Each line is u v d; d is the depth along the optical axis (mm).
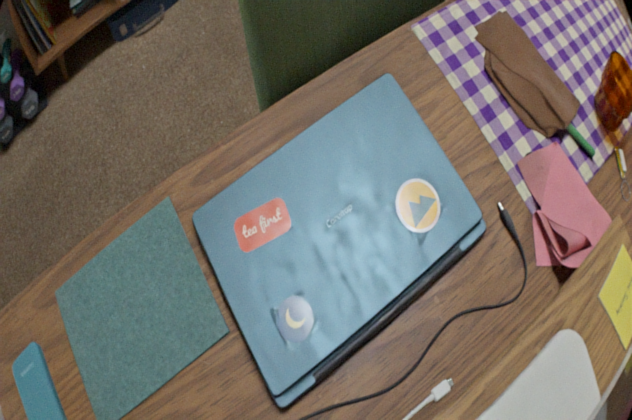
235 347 535
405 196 572
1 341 528
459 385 516
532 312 541
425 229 557
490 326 537
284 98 644
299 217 565
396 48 671
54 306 549
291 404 510
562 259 541
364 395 515
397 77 654
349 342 522
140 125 1507
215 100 1531
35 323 540
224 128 1495
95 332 536
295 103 641
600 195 592
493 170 605
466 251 569
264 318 526
